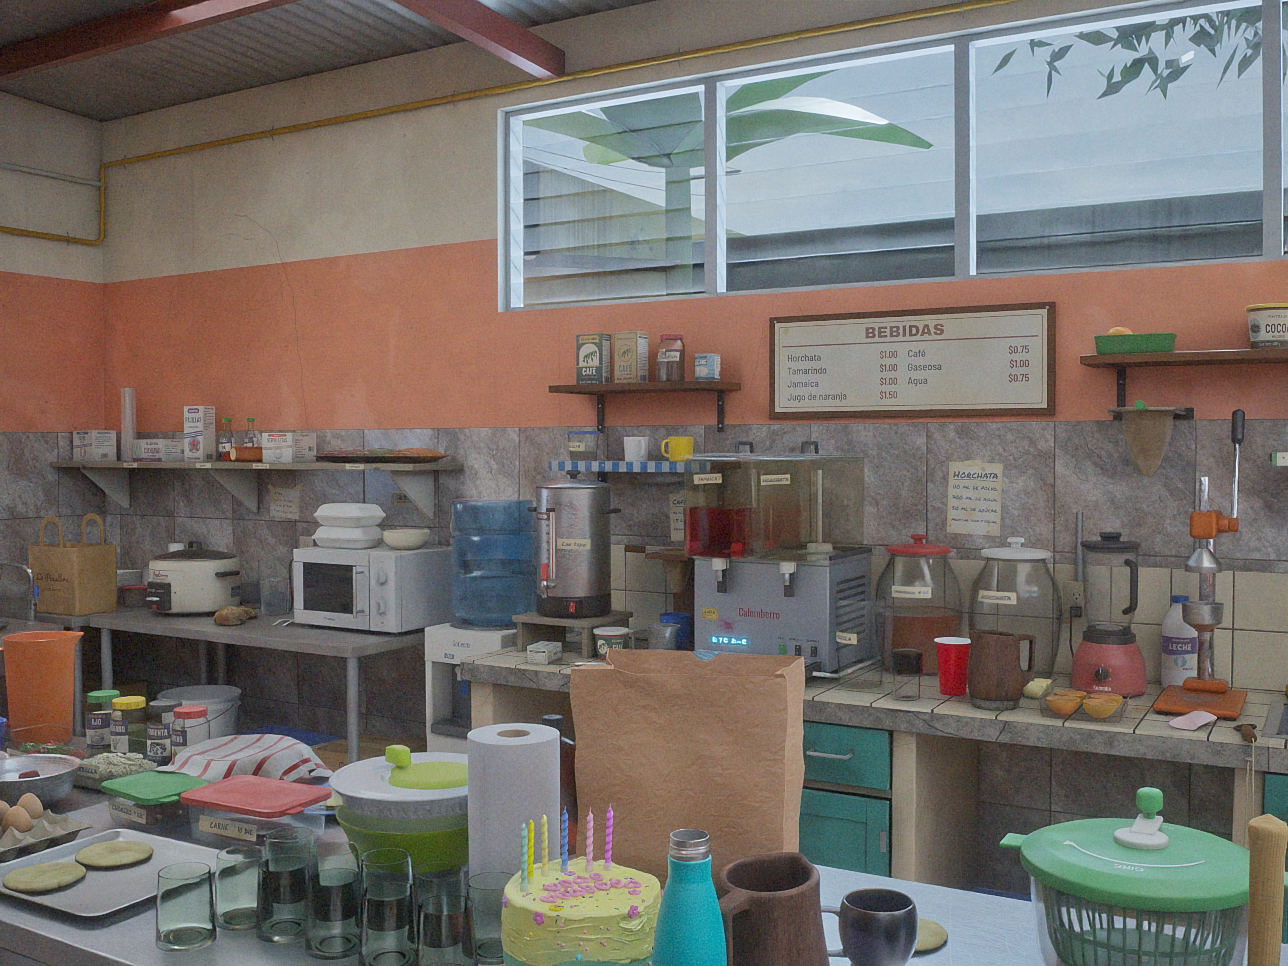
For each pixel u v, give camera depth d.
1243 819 2.570
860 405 3.569
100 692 2.554
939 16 3.440
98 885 1.708
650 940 1.253
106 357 5.312
